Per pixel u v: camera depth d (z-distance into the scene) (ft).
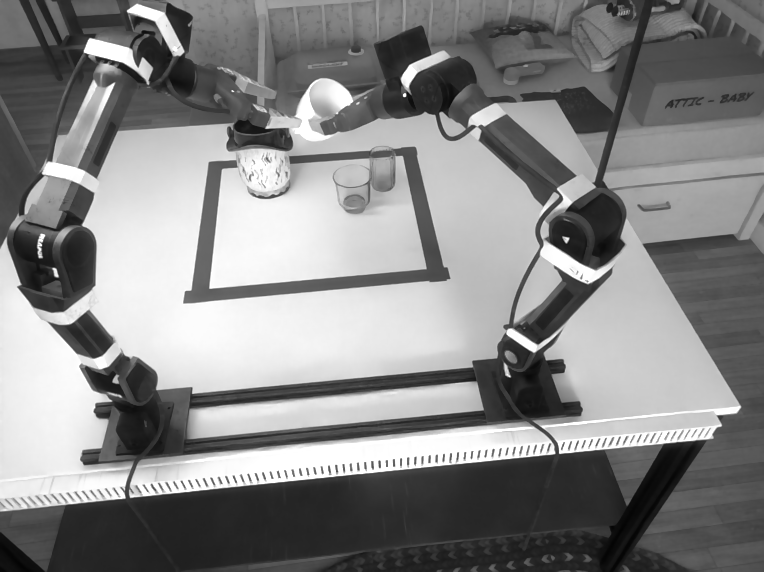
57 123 2.573
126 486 3.226
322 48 9.272
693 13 9.500
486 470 5.473
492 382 3.642
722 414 3.625
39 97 12.166
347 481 5.433
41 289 2.636
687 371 3.770
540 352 3.261
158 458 3.444
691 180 7.867
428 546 5.754
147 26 2.795
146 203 5.110
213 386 3.781
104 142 2.592
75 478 3.383
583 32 9.053
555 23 9.307
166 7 2.761
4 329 4.158
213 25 8.835
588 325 4.050
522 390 3.327
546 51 8.391
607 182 7.667
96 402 3.721
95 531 5.179
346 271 4.473
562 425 3.541
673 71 7.239
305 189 5.193
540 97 7.786
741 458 6.337
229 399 3.640
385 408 3.636
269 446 3.470
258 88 3.459
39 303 2.572
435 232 4.755
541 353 3.279
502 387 3.264
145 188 5.260
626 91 4.384
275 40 9.097
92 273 2.621
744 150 7.705
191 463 3.427
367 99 3.126
